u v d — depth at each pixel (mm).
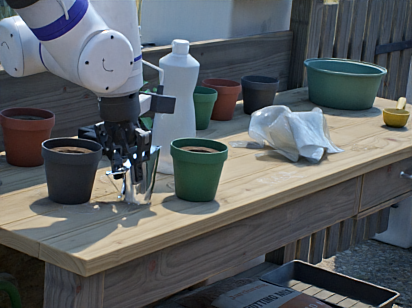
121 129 1874
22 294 2611
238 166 2234
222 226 2006
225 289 2829
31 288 2644
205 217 1891
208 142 2030
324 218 2341
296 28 3123
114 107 1843
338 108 2868
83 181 1881
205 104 2489
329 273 3128
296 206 2224
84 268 1648
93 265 1659
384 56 3996
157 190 2021
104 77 1619
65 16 1562
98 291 1725
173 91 2095
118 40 1616
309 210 2275
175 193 1998
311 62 2980
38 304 2660
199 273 1978
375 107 2939
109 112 1849
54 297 1708
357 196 2451
